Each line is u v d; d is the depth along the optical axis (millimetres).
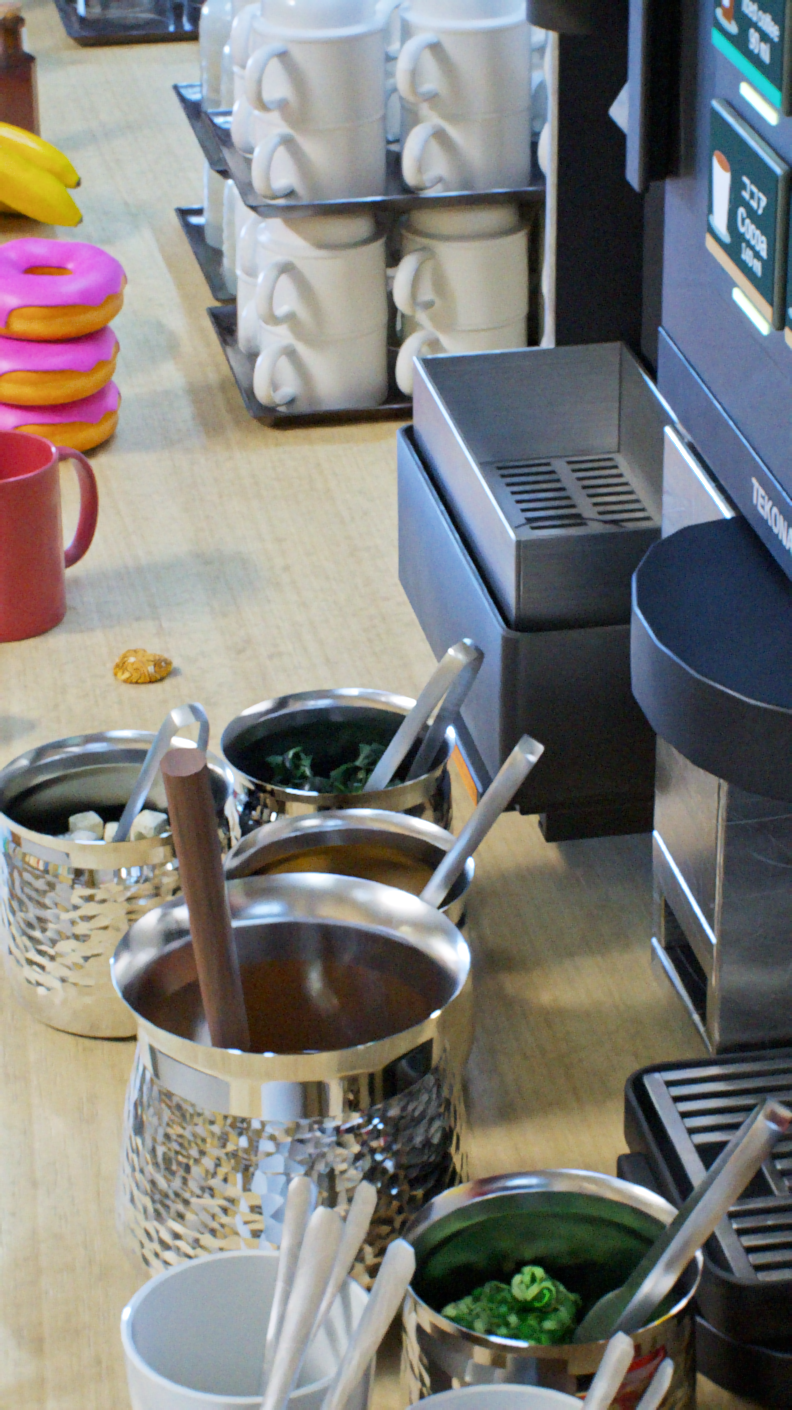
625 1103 1443
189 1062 1320
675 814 1507
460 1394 1199
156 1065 1341
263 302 2211
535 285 2358
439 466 1762
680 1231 1225
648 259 1800
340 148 2188
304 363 2253
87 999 1575
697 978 1540
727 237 1293
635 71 1387
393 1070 1326
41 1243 1450
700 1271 1250
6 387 2179
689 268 1395
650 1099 1442
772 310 1245
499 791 1463
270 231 2239
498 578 1640
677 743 1265
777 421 1291
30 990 1590
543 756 1631
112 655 1956
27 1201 1478
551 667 1611
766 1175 1388
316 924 1419
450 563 1713
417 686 1918
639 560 1613
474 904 1701
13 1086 1558
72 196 2690
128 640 1973
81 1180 1491
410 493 1805
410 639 1972
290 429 2257
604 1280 1322
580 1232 1316
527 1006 1616
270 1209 1329
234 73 2295
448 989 1366
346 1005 1438
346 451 2223
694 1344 1263
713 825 1445
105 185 2713
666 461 1467
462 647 1543
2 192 2544
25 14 3160
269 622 1994
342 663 1945
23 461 2001
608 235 1802
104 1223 1463
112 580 2047
